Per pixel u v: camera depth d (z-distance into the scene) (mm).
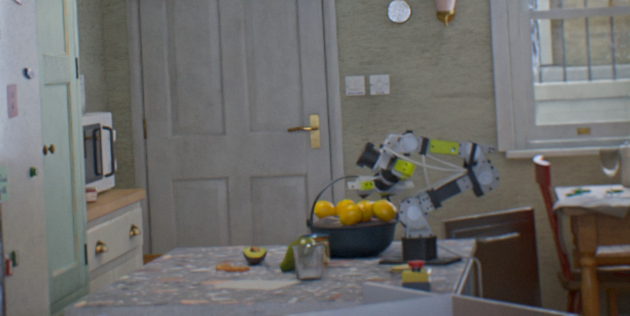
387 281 4533
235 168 7691
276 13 7681
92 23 7596
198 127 7729
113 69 7790
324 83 7635
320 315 3063
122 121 7778
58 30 4987
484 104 7517
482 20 7526
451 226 6160
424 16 7568
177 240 7739
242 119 7691
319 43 7642
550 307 7452
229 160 7697
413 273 4259
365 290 3465
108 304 4369
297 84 7665
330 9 7622
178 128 7743
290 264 4812
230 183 7694
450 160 7535
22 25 4001
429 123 7554
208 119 7720
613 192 6607
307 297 4309
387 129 7583
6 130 3827
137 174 7747
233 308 4256
